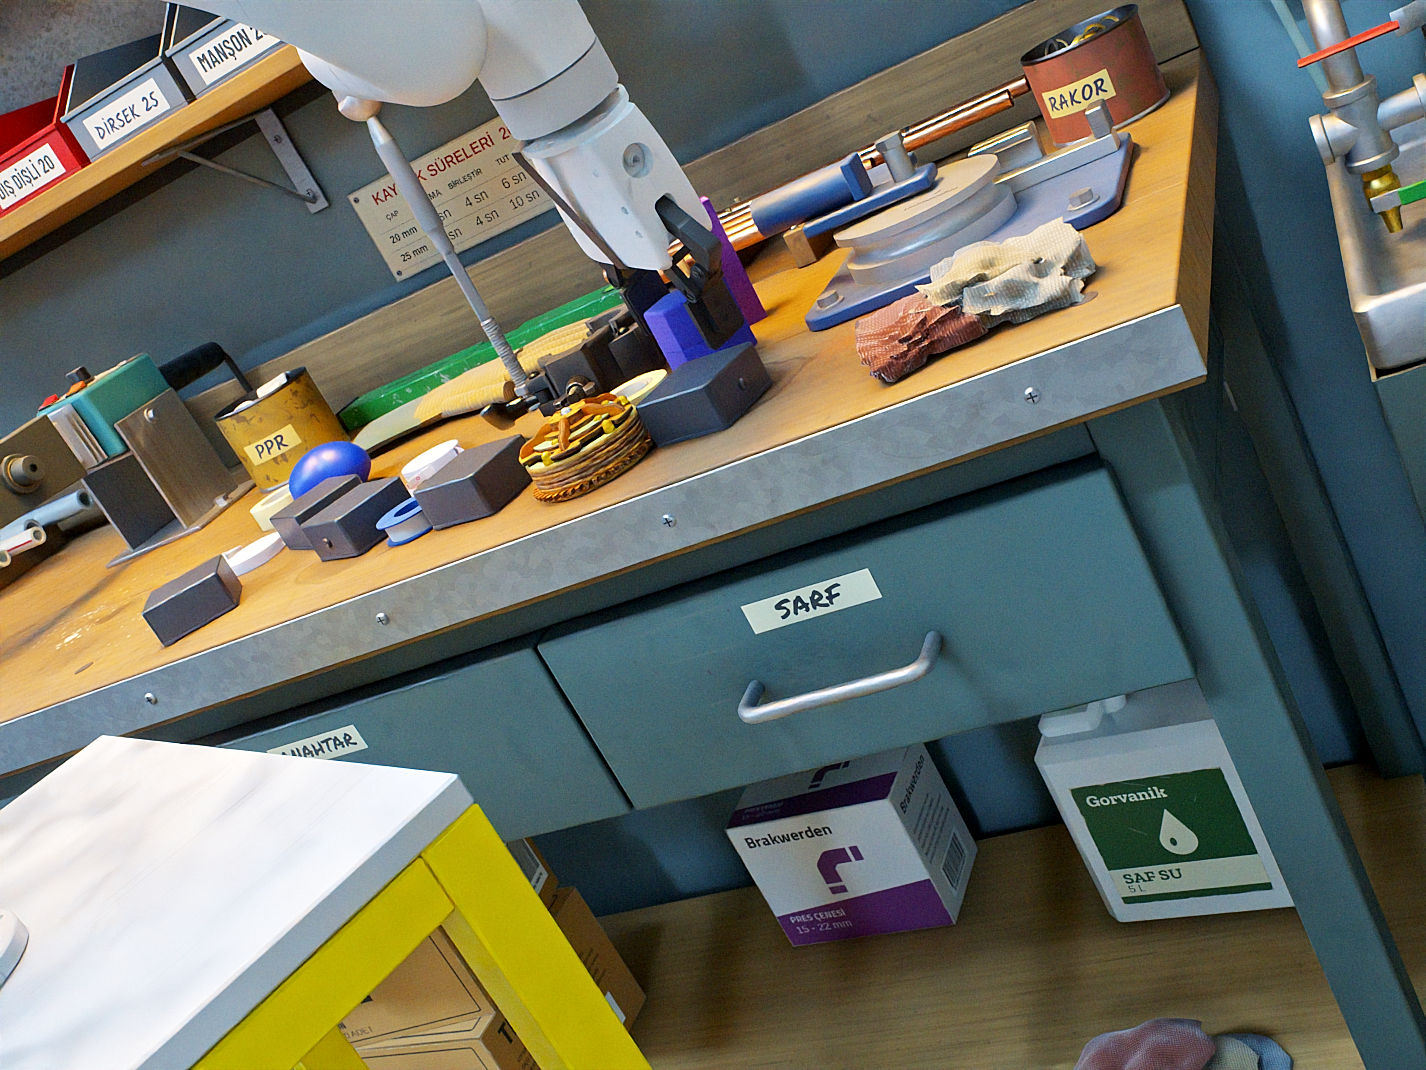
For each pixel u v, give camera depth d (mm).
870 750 898
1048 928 1455
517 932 617
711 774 944
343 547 1017
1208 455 994
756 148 1334
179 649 1025
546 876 1617
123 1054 522
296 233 1548
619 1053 648
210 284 1611
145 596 1255
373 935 575
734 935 1697
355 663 1009
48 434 1367
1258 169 1246
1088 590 802
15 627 1430
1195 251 807
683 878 1847
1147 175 917
